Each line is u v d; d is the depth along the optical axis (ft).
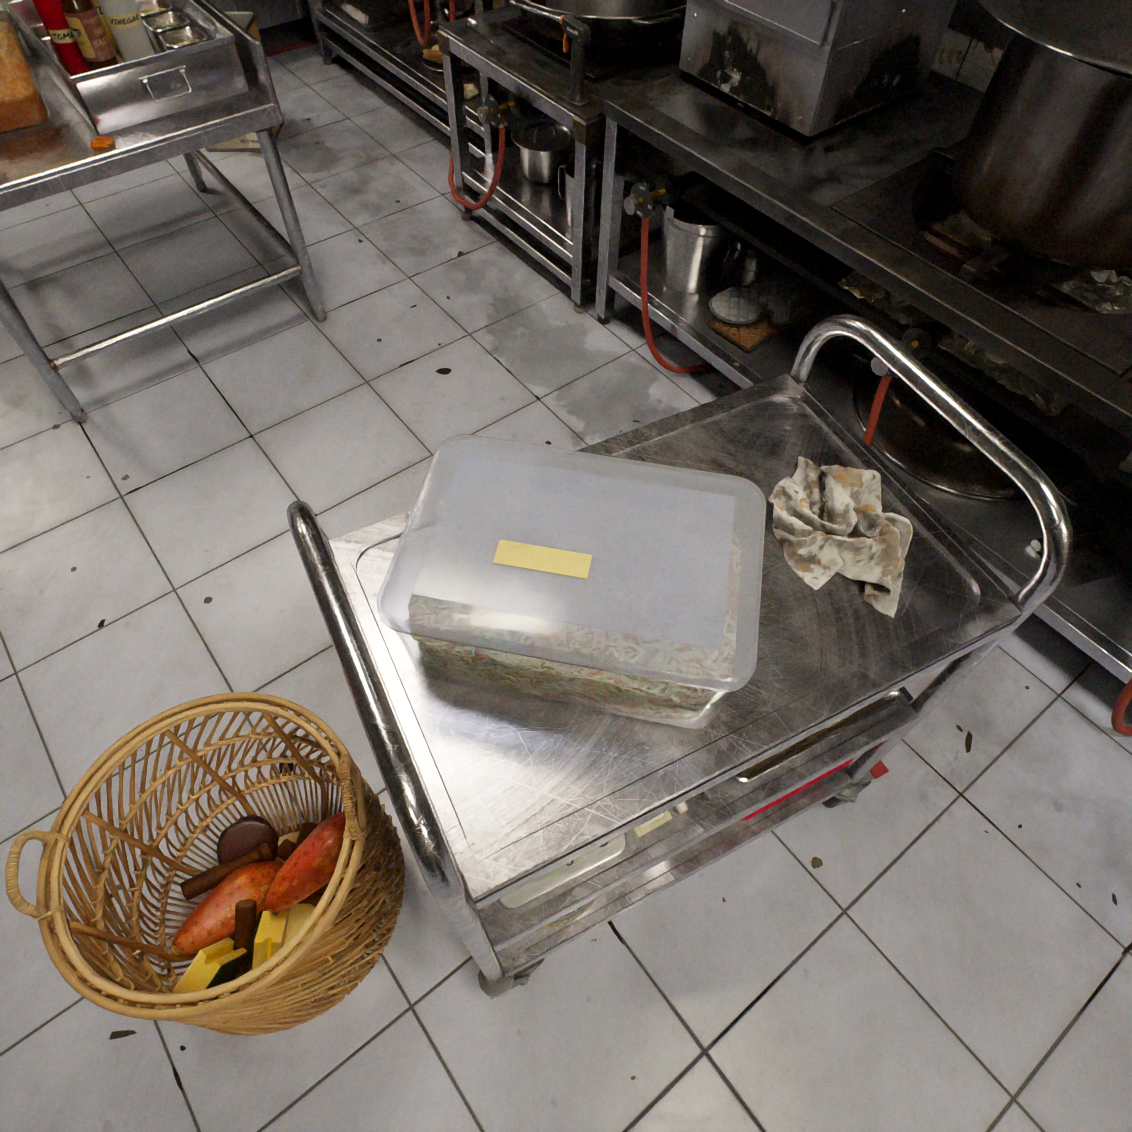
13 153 5.078
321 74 10.023
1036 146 3.916
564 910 2.881
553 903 2.863
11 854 2.816
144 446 6.187
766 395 3.183
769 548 2.749
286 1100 3.719
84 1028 3.880
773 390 3.201
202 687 4.972
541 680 2.278
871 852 4.422
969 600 2.631
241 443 6.218
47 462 6.076
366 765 4.684
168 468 6.054
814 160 5.080
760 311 6.136
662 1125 3.679
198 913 3.843
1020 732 4.860
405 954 4.091
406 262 7.664
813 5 4.615
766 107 5.299
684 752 2.306
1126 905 4.272
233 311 7.189
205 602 5.344
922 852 4.425
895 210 4.743
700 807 3.092
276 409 6.447
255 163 8.723
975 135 4.309
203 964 3.538
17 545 5.613
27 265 7.565
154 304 7.243
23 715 4.847
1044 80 3.761
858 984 4.033
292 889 3.840
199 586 5.420
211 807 4.168
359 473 6.047
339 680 5.011
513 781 2.249
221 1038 3.863
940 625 2.572
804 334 6.227
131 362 6.765
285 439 6.249
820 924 4.198
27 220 8.014
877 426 5.478
